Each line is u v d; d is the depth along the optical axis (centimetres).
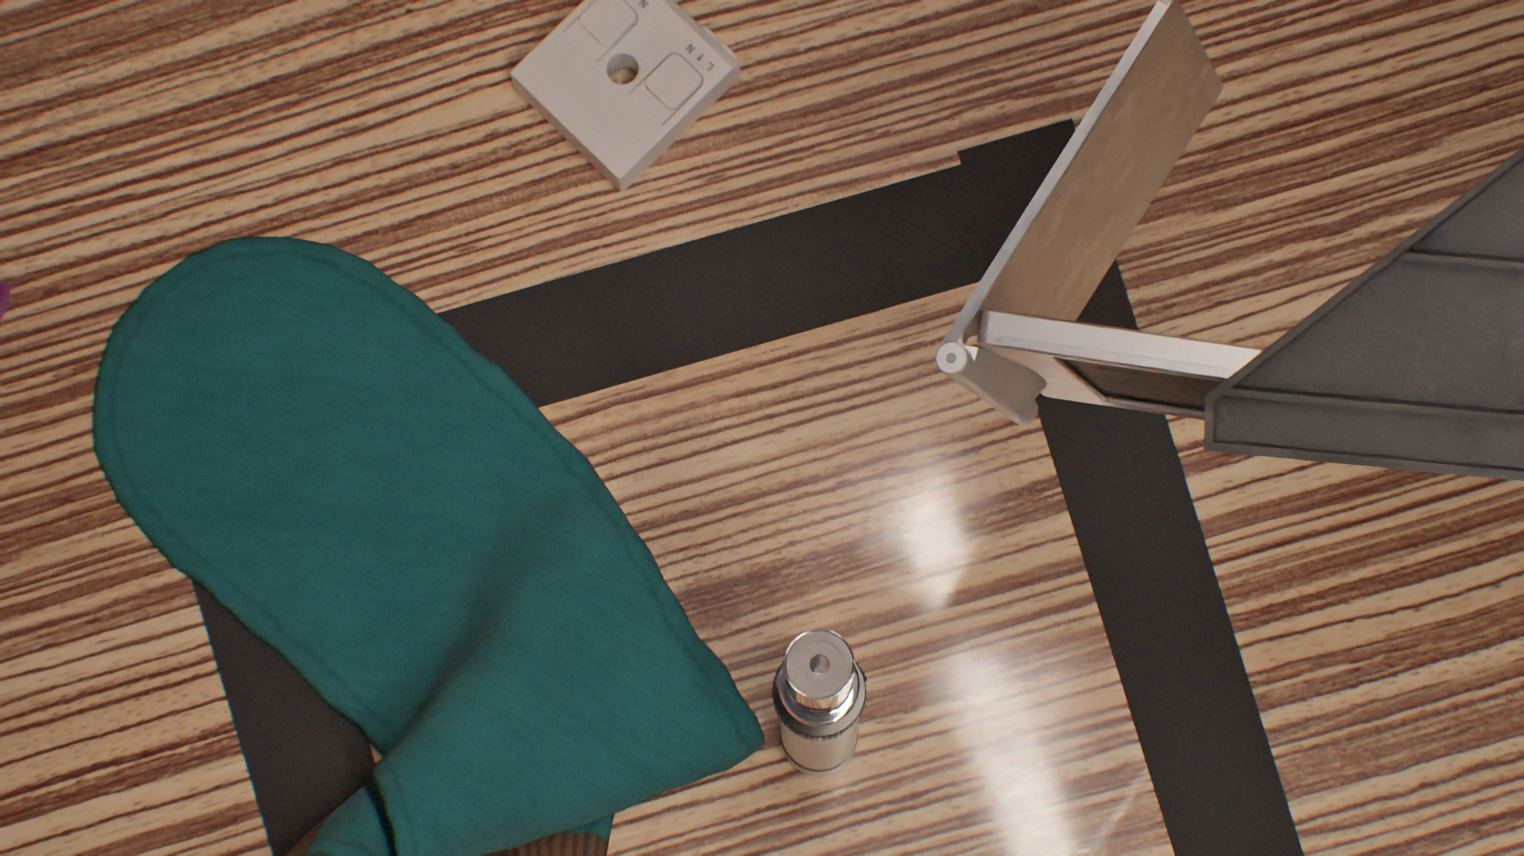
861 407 89.3
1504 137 90.4
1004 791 87.6
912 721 87.9
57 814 87.6
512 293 89.8
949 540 88.7
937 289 89.7
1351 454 66.9
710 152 90.4
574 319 89.7
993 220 90.0
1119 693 88.0
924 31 91.0
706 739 86.5
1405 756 87.7
